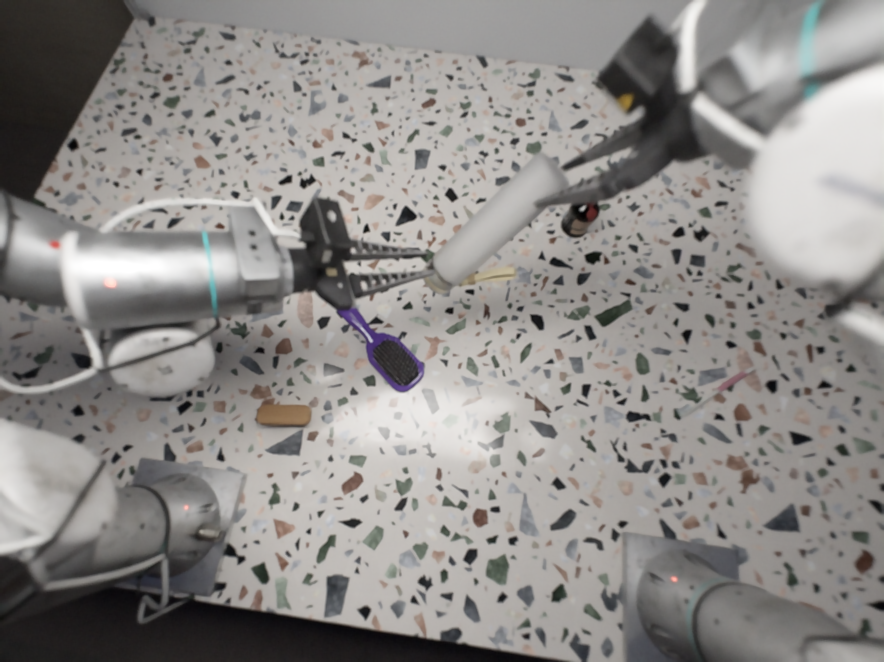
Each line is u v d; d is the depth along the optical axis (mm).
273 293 464
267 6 1070
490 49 1093
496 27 1038
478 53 1108
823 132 188
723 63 295
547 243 927
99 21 1419
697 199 974
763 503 756
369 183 971
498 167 994
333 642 1354
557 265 909
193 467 741
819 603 705
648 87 352
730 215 961
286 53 1104
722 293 894
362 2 1027
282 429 783
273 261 444
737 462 779
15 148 1981
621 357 842
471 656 1349
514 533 731
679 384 826
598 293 889
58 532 344
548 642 679
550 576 710
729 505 753
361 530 728
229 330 845
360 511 738
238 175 972
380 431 785
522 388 817
